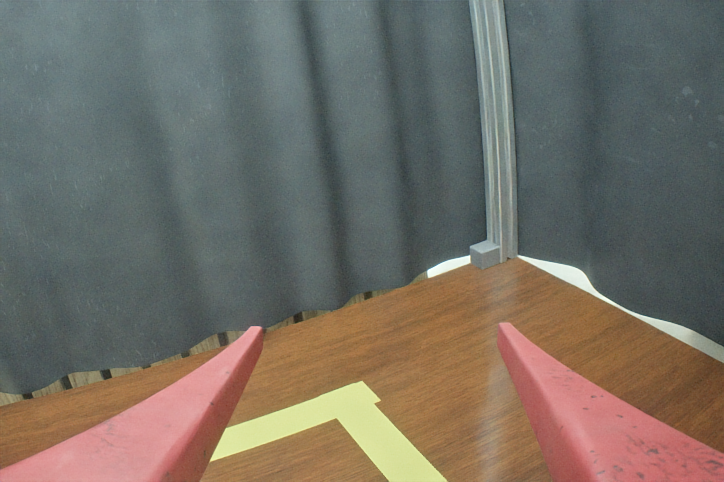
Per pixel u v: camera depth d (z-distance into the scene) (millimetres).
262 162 679
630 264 578
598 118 597
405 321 681
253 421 560
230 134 651
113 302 659
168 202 667
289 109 667
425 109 732
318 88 672
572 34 616
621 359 517
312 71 661
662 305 549
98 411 611
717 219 471
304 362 642
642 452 85
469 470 441
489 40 675
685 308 524
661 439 88
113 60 606
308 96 660
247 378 171
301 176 689
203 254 700
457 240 792
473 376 558
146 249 658
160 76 638
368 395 567
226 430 554
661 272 543
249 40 643
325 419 545
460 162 761
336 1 657
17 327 641
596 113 601
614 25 531
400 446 488
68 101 592
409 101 718
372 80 682
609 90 563
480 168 768
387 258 746
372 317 703
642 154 536
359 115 695
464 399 529
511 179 732
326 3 658
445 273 768
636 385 474
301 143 676
